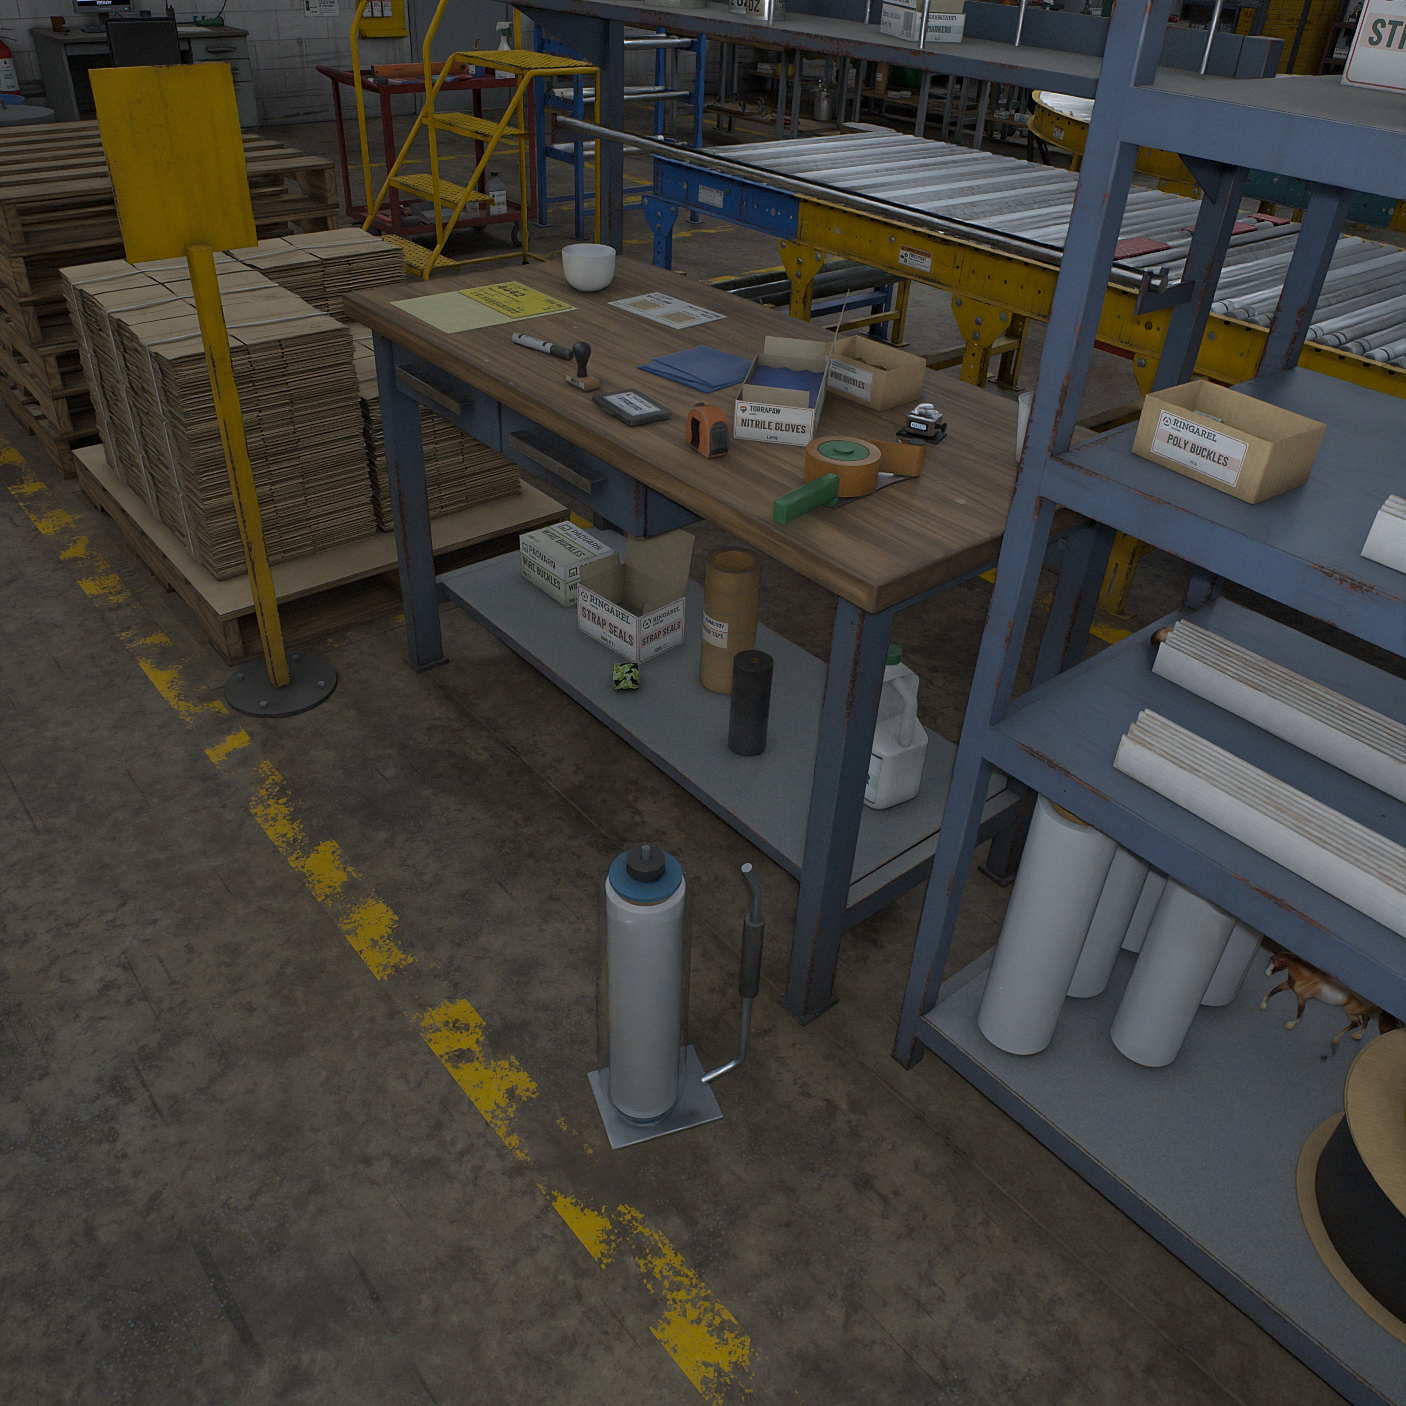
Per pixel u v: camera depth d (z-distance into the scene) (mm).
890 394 1934
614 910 1557
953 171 4060
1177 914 1613
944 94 10794
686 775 2195
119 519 3250
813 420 1773
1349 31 13878
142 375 2762
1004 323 3172
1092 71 1458
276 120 9052
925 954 1781
